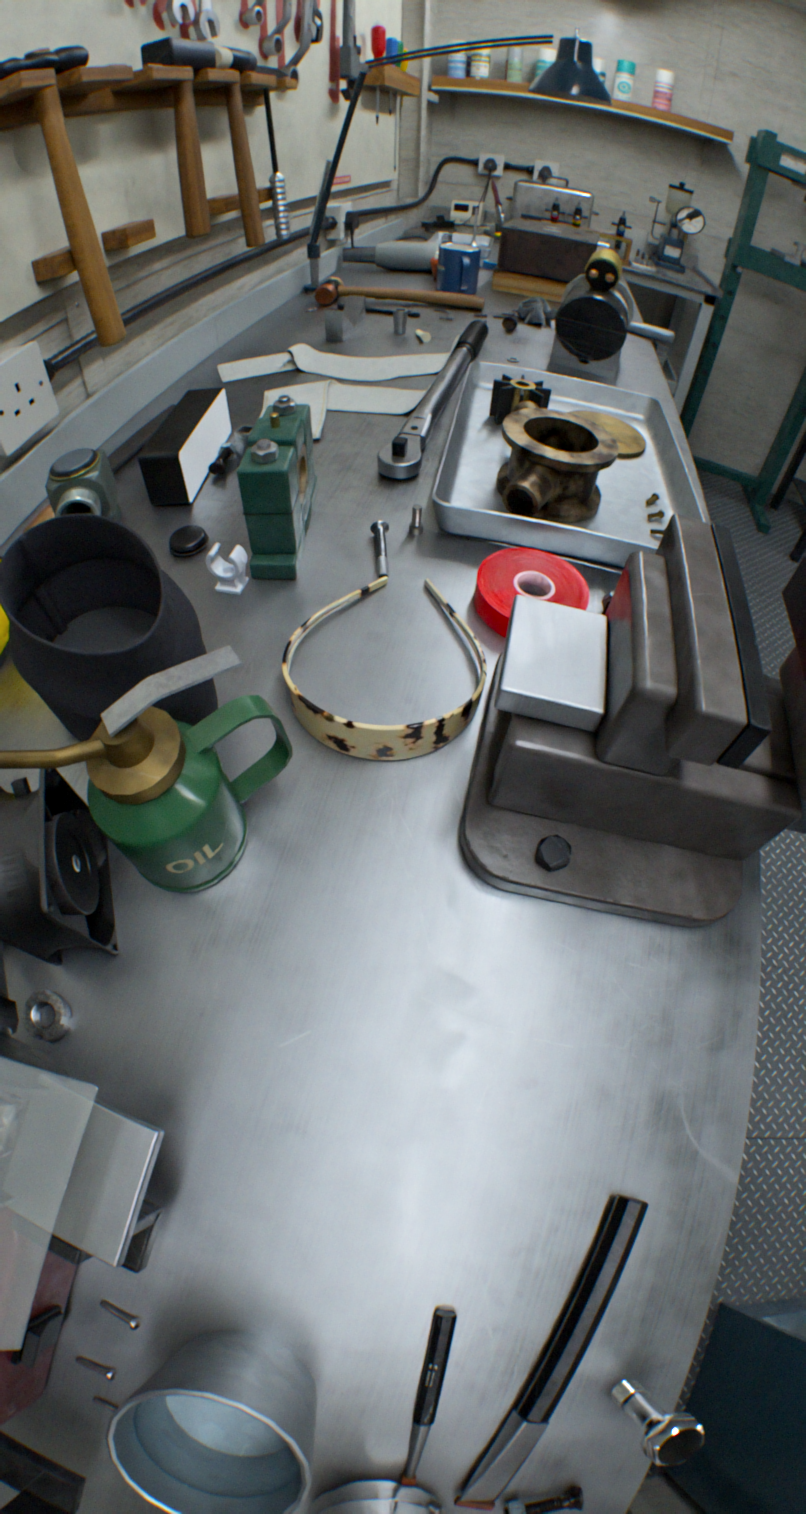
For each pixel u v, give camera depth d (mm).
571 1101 240
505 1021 264
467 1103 242
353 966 279
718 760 200
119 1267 187
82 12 194
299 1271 195
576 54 412
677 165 1185
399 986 274
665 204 1331
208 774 258
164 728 242
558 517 465
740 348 1691
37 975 267
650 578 239
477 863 294
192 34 324
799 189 1060
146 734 231
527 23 867
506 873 290
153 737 237
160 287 578
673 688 205
